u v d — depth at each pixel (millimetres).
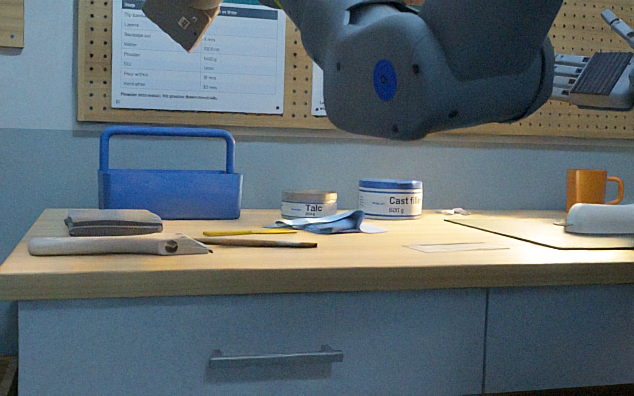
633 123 1702
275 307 833
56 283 749
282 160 1512
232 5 1439
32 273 743
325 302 848
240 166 1490
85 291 758
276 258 872
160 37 1407
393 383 878
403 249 975
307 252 926
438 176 1606
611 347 955
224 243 954
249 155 1493
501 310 909
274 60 1468
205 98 1438
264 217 1327
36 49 1373
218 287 794
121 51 1391
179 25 889
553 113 1646
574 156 1691
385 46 511
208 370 818
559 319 931
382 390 875
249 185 1498
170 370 807
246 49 1452
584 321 941
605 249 1024
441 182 1609
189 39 900
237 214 1274
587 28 1653
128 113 1406
